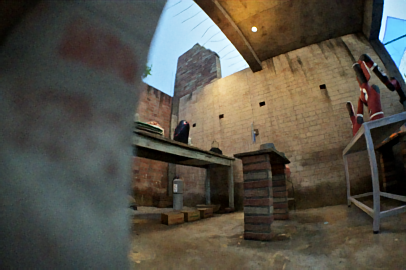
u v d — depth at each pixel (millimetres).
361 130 801
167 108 4350
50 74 82
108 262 91
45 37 73
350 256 438
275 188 1798
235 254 835
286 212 1631
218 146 3186
